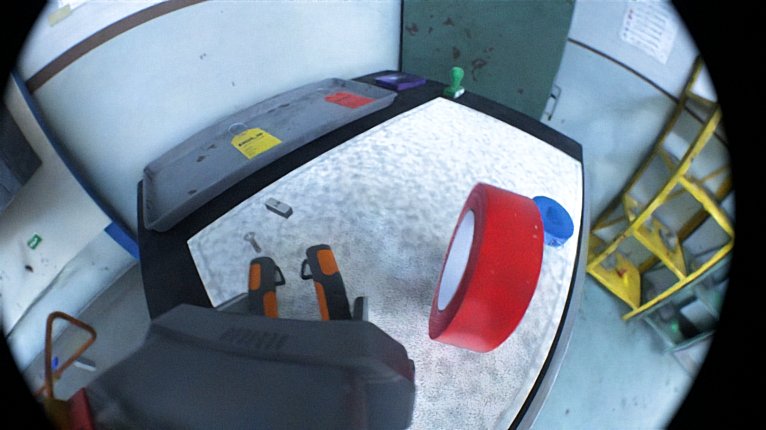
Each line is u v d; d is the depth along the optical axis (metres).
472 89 0.524
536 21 0.289
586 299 0.910
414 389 0.057
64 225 0.170
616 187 0.815
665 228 0.553
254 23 0.307
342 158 0.272
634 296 0.690
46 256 0.143
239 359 0.055
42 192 0.122
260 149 0.298
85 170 0.202
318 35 0.415
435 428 0.092
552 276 0.153
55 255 0.160
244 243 0.191
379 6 0.460
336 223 0.204
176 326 0.062
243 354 0.057
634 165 0.663
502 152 0.280
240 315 0.079
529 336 0.123
